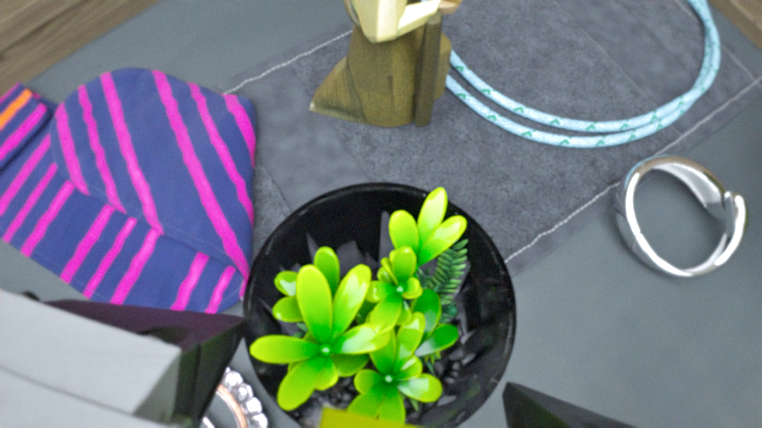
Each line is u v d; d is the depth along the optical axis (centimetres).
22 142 27.0
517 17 31.1
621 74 29.8
